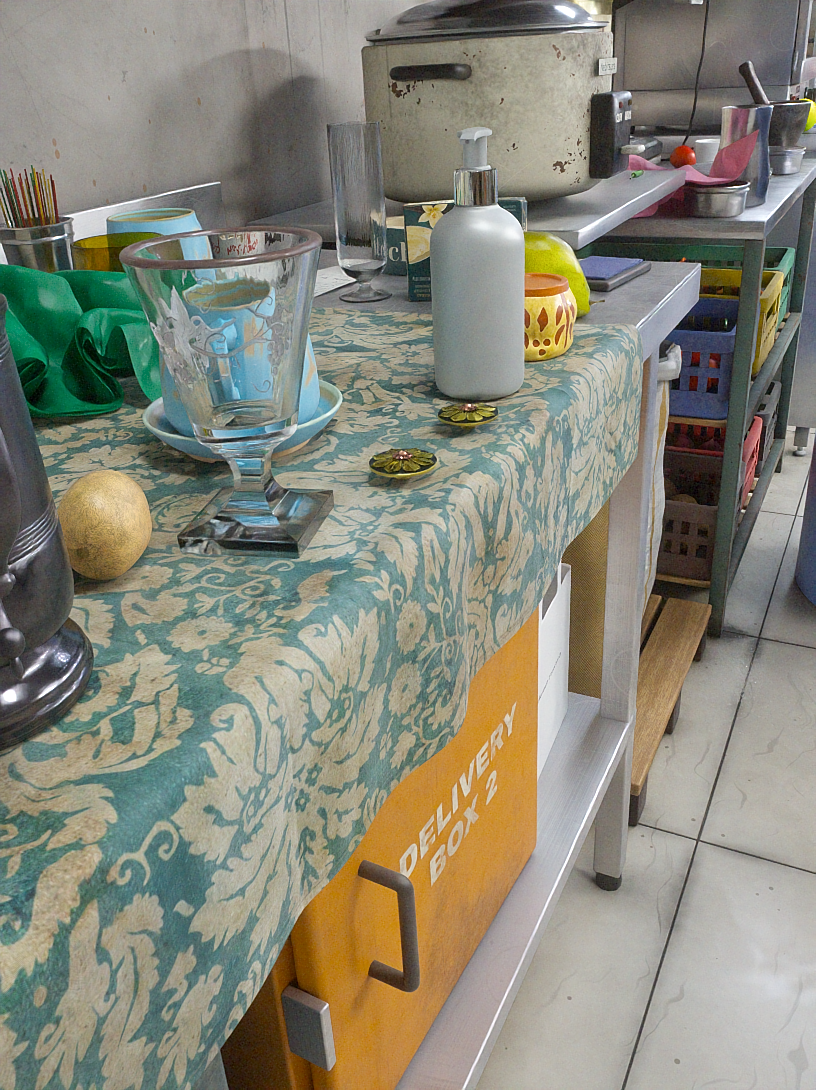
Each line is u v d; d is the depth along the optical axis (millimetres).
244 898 357
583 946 1280
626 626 1159
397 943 743
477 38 1126
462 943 875
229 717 345
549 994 1217
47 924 270
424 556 464
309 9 1362
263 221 1303
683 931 1292
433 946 812
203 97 1192
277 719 362
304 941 628
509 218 604
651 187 1402
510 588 580
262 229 453
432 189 1217
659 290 907
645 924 1306
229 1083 738
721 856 1407
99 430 633
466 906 867
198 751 330
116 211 1073
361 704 423
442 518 486
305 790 392
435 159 1197
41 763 329
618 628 1165
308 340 568
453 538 491
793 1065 1116
